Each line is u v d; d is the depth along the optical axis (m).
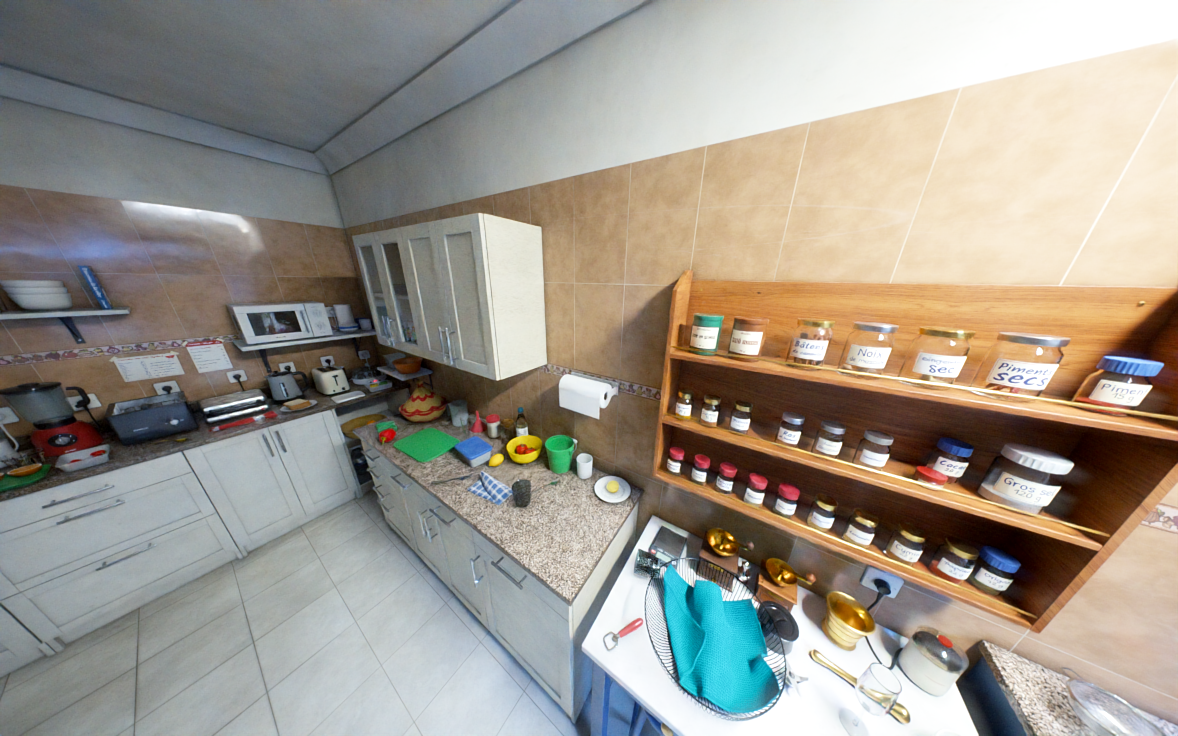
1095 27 0.469
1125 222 0.500
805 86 0.670
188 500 1.594
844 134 0.656
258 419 1.784
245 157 1.861
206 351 1.881
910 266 0.655
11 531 1.209
